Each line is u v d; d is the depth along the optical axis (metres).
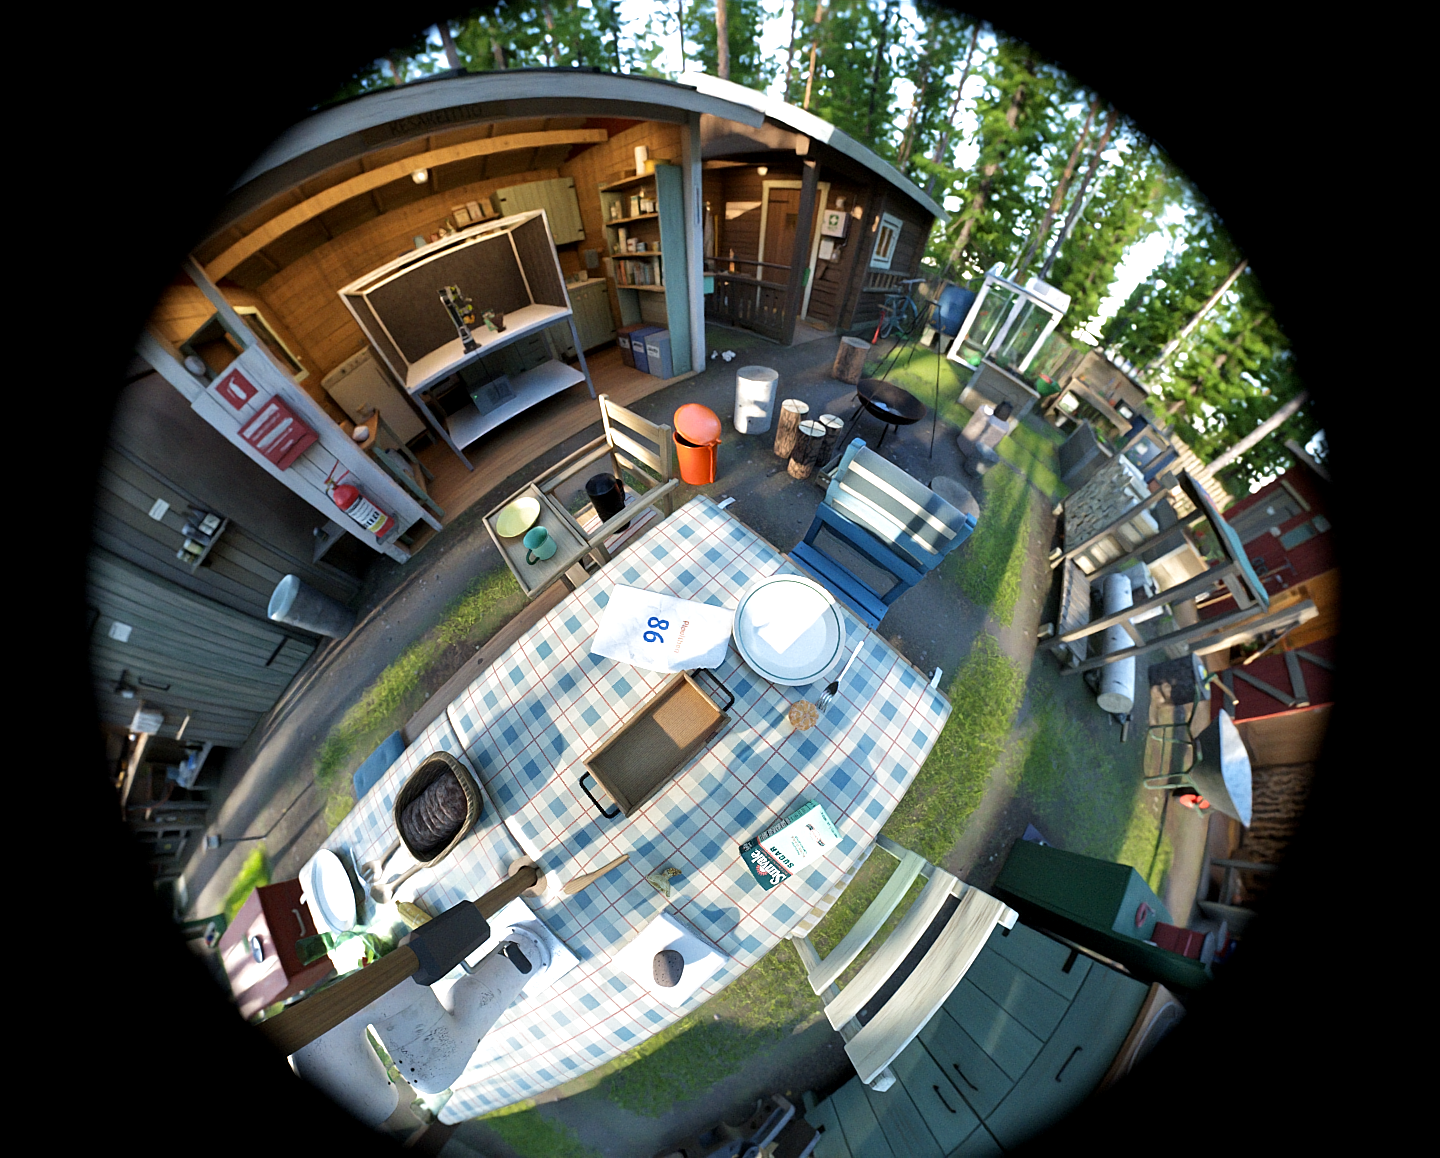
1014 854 0.800
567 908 0.369
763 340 3.051
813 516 1.704
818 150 1.025
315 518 1.266
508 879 0.346
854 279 2.627
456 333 1.653
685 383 2.453
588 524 0.990
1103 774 0.893
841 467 0.772
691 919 0.372
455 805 0.412
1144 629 1.303
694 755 0.471
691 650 0.603
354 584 1.478
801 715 0.508
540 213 0.954
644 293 2.134
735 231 2.950
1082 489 1.524
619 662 0.592
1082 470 1.865
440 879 0.356
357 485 1.034
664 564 0.692
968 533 0.604
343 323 1.040
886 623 1.404
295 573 0.993
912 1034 0.158
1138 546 0.930
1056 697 1.158
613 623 0.627
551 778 0.484
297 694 1.096
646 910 0.379
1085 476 1.866
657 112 0.560
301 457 0.691
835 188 1.761
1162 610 1.117
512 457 2.031
